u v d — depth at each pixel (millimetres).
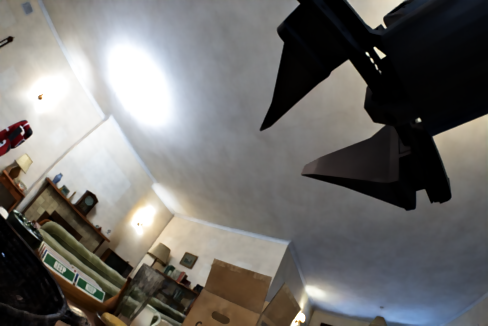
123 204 3560
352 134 1667
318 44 77
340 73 1380
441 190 115
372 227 2294
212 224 4253
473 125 1050
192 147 2803
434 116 67
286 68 89
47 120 2533
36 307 185
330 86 1485
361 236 2497
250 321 707
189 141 2743
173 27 1663
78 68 2745
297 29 76
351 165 130
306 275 4104
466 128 1098
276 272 3082
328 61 80
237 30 1480
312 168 159
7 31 1642
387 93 82
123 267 3418
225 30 1516
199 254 3821
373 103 92
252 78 1737
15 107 2048
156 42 1853
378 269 2837
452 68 51
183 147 2898
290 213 2836
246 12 1347
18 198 1970
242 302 773
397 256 2431
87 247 2858
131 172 3677
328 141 1829
